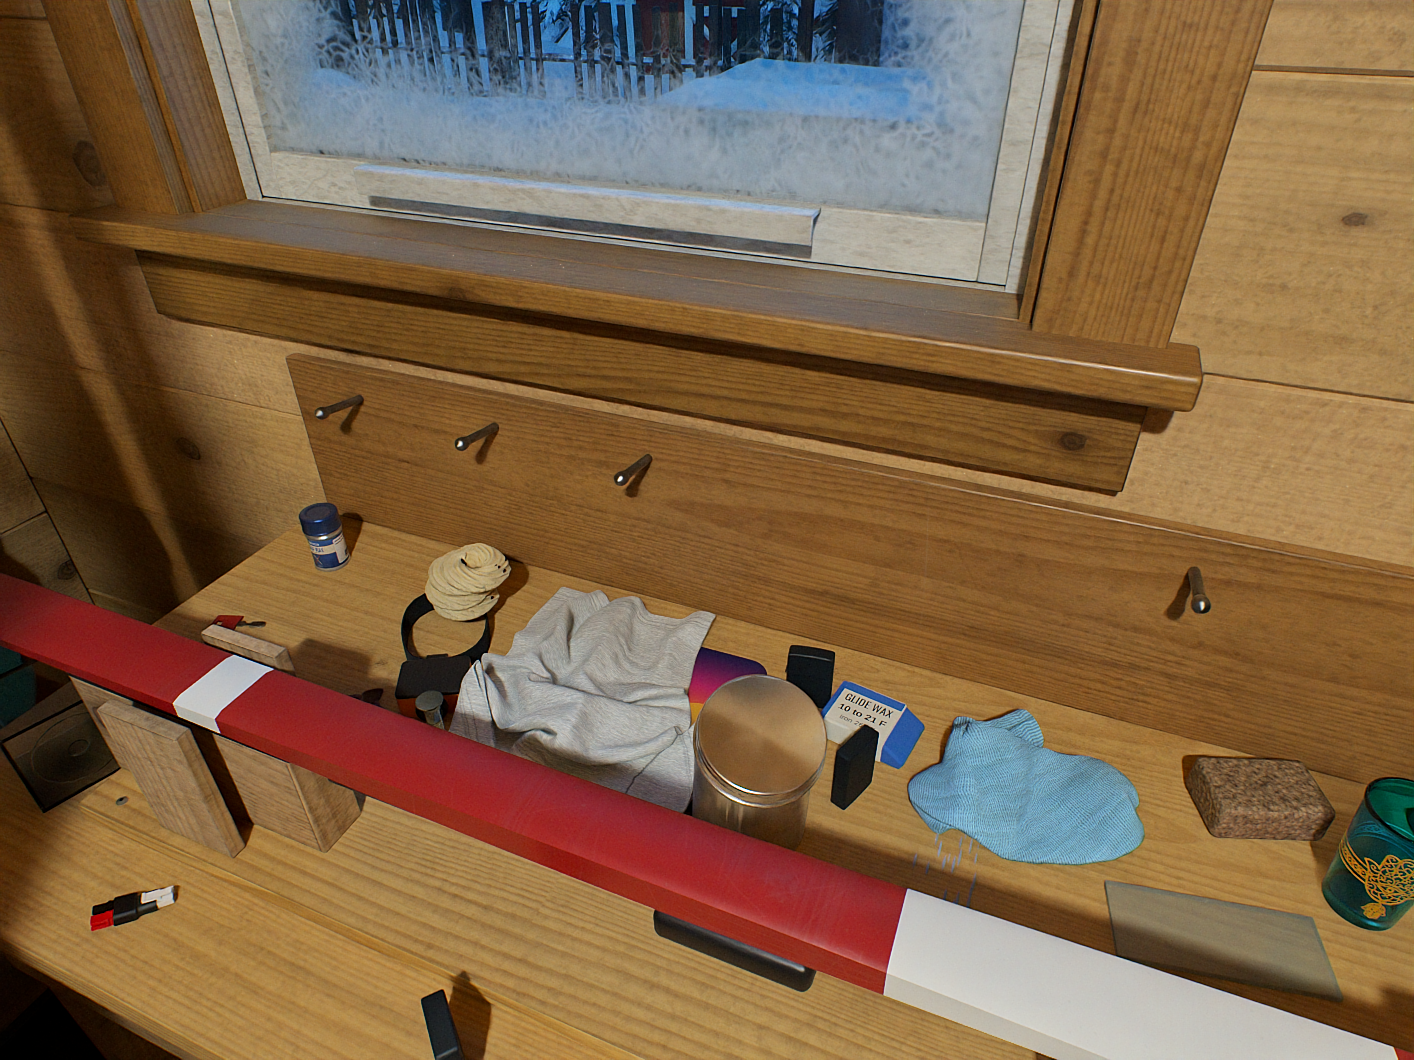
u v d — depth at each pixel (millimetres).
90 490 1204
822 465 711
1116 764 691
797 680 729
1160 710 709
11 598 643
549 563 897
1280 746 684
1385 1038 519
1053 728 723
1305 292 535
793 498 738
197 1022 527
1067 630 703
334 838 609
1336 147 493
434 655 759
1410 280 512
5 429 1241
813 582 777
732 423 745
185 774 555
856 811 654
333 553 894
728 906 440
